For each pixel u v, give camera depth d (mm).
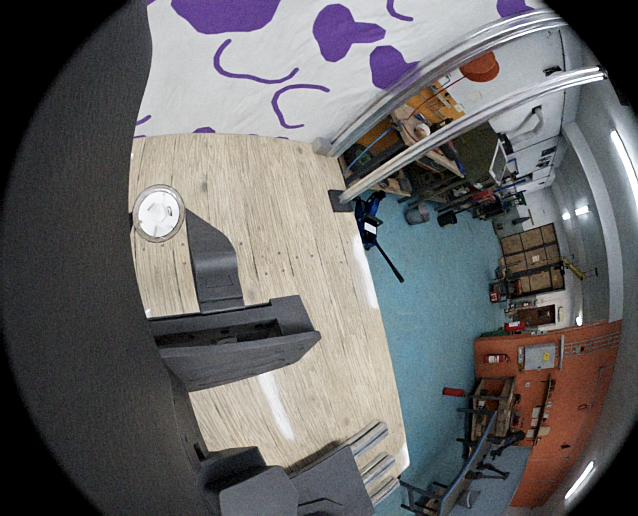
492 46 143
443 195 2693
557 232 4594
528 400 2140
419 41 200
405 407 1815
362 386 451
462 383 2702
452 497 1081
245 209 375
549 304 5113
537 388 2037
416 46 214
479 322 3495
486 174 1717
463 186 3127
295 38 186
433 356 2248
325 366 408
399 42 209
